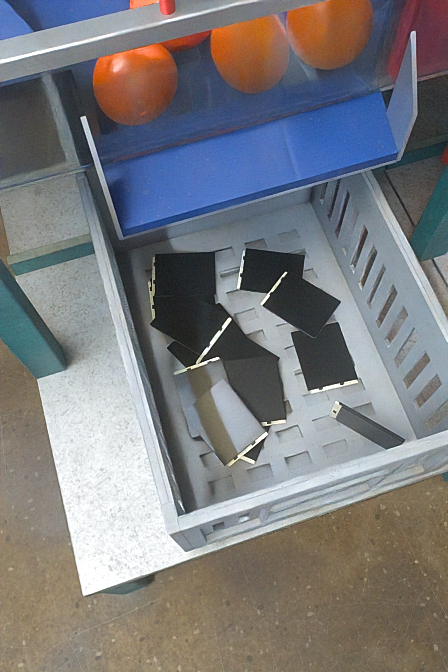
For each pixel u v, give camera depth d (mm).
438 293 778
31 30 410
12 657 848
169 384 718
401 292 612
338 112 517
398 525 910
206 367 705
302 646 846
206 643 850
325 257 785
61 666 842
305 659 840
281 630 855
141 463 696
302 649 845
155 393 714
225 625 859
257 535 661
